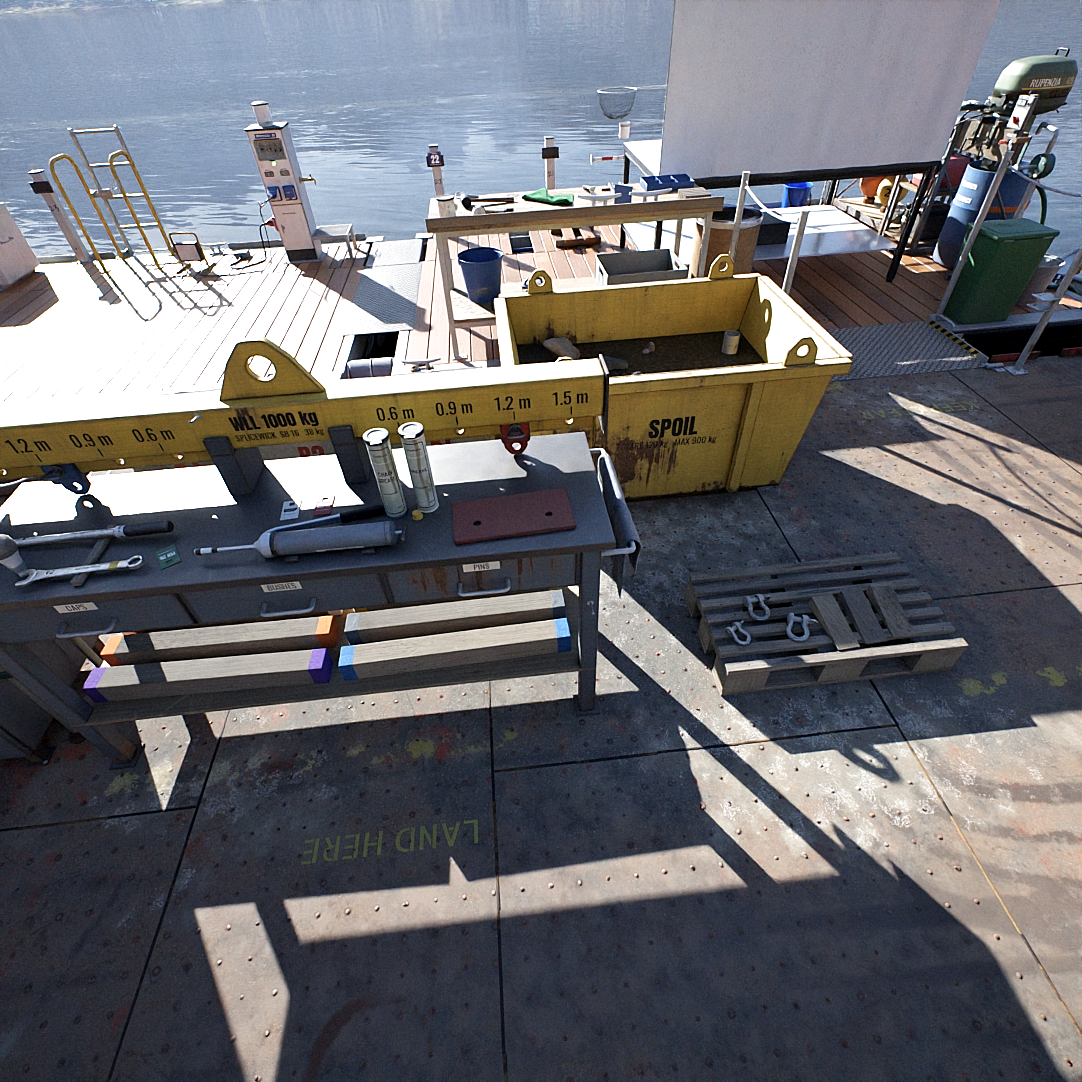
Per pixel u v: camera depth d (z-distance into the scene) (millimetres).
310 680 1765
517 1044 1351
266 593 1427
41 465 1490
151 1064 1354
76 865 1674
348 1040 1369
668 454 2440
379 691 1756
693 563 2429
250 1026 1395
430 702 2007
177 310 4683
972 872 1568
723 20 3337
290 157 4903
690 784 1766
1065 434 2971
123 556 1427
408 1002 1415
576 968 1449
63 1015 1427
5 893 1630
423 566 1386
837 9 3352
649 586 2348
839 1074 1293
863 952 1449
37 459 1476
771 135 3746
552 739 1889
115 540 1471
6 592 1355
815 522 2577
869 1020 1356
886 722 1884
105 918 1574
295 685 1779
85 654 2028
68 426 1424
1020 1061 1297
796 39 3426
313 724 1965
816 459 2908
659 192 3378
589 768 1814
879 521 2565
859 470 2830
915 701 1933
